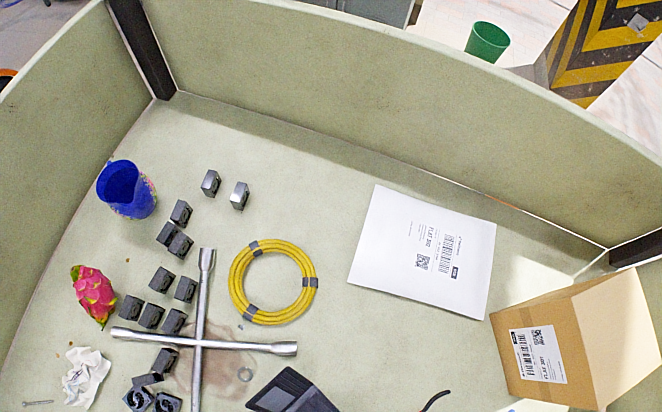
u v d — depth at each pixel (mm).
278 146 718
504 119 488
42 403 454
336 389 533
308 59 538
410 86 511
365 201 679
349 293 603
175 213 594
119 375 508
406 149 669
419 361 559
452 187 706
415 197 690
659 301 488
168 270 591
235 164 694
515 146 530
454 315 596
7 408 440
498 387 542
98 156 636
